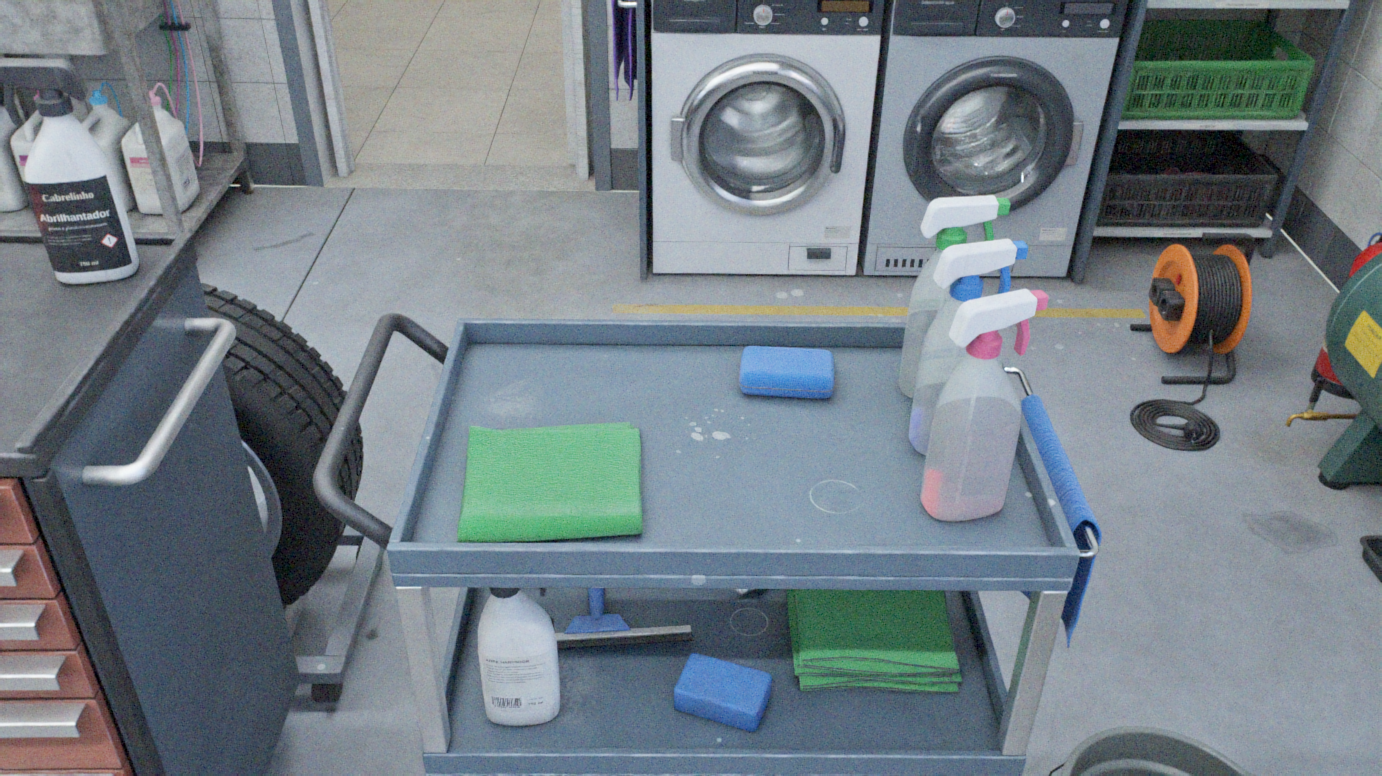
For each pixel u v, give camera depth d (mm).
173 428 1350
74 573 1265
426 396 2960
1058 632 2329
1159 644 2308
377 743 2082
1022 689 1334
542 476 1342
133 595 1398
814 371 1489
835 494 1344
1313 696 2209
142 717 1414
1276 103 3385
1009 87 3142
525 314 3297
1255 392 3035
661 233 3400
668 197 3337
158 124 3408
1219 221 3588
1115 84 3167
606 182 3948
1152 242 3718
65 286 1445
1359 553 2537
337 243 3625
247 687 1770
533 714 1453
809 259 3454
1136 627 2344
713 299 3383
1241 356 3175
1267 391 3040
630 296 3389
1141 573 2472
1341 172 3469
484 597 1650
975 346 1197
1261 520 2620
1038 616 1269
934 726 1477
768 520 1304
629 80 3340
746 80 3102
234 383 1853
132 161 3372
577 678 1531
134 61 3065
